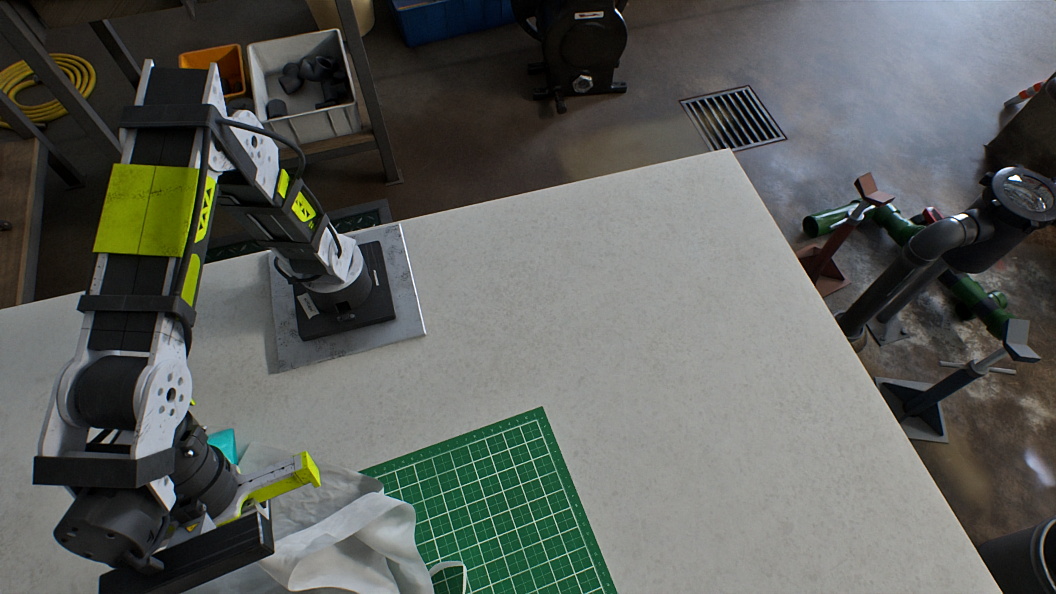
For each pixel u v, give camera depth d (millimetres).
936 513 799
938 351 1733
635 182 1073
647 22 2447
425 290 955
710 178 1080
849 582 755
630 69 2305
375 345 896
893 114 2209
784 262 993
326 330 891
